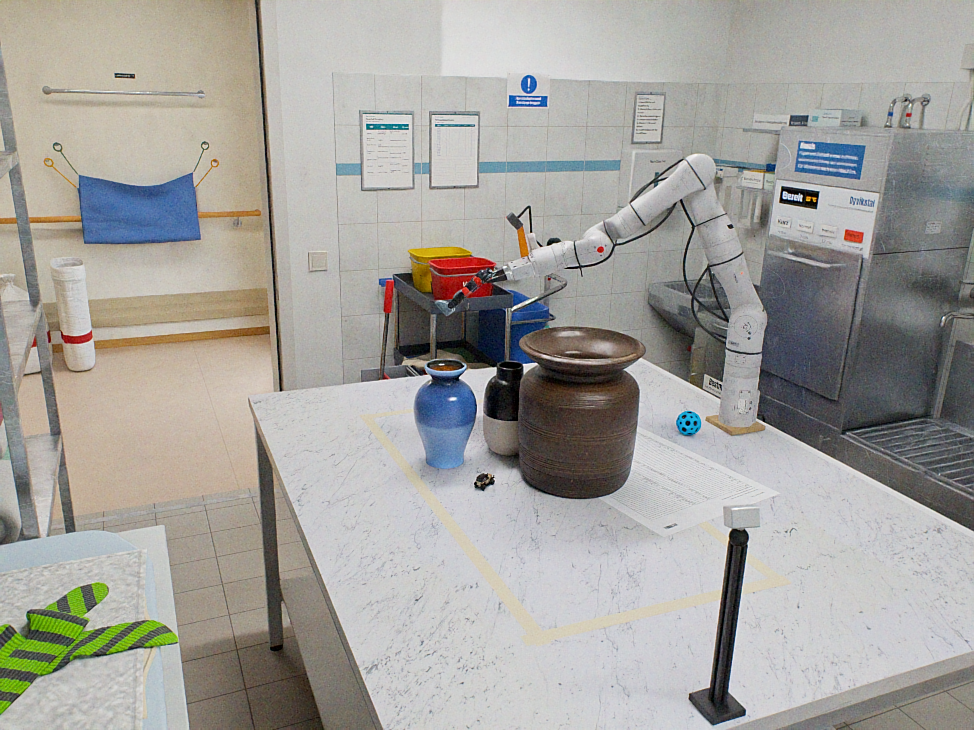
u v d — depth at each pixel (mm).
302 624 2432
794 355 3085
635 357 1774
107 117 5290
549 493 1867
